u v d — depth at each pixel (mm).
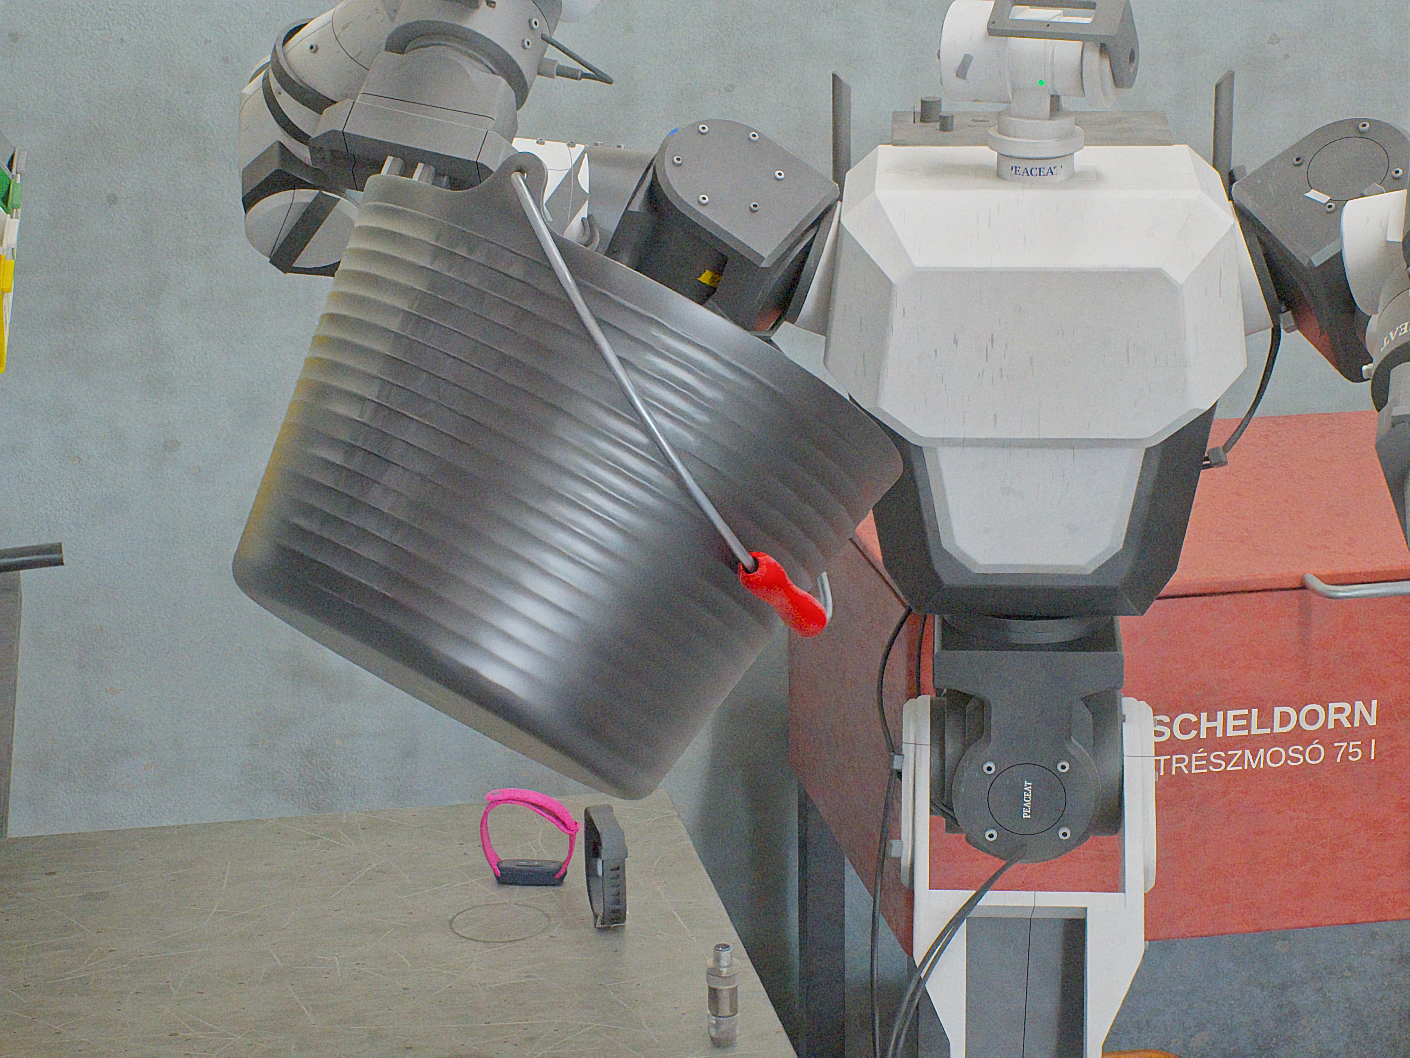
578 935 2133
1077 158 2217
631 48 3175
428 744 3330
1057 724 2251
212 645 3261
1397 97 3329
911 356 2132
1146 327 2115
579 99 3179
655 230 2194
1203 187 2145
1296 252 2128
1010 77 2135
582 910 2174
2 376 3151
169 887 2222
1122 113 2357
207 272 3160
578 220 2161
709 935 2131
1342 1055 3619
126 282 3148
